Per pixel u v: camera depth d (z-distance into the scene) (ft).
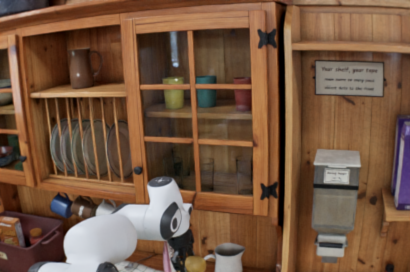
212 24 3.884
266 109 3.914
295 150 4.349
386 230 4.671
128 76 4.353
